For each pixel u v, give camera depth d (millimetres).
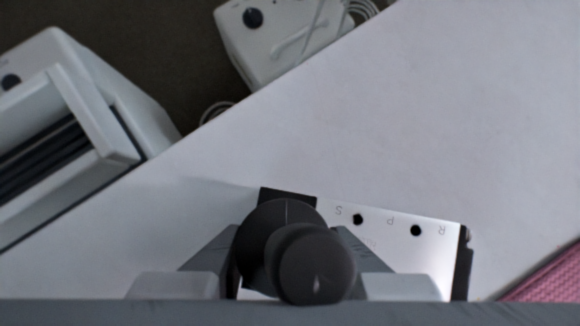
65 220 176
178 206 178
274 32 748
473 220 182
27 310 80
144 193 178
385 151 184
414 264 157
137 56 994
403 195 182
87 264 175
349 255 85
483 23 190
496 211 183
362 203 181
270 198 158
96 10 1000
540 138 187
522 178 185
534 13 192
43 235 175
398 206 182
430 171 184
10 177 502
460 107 187
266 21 749
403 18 189
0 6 993
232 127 182
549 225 183
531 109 188
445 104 186
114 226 177
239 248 128
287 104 184
